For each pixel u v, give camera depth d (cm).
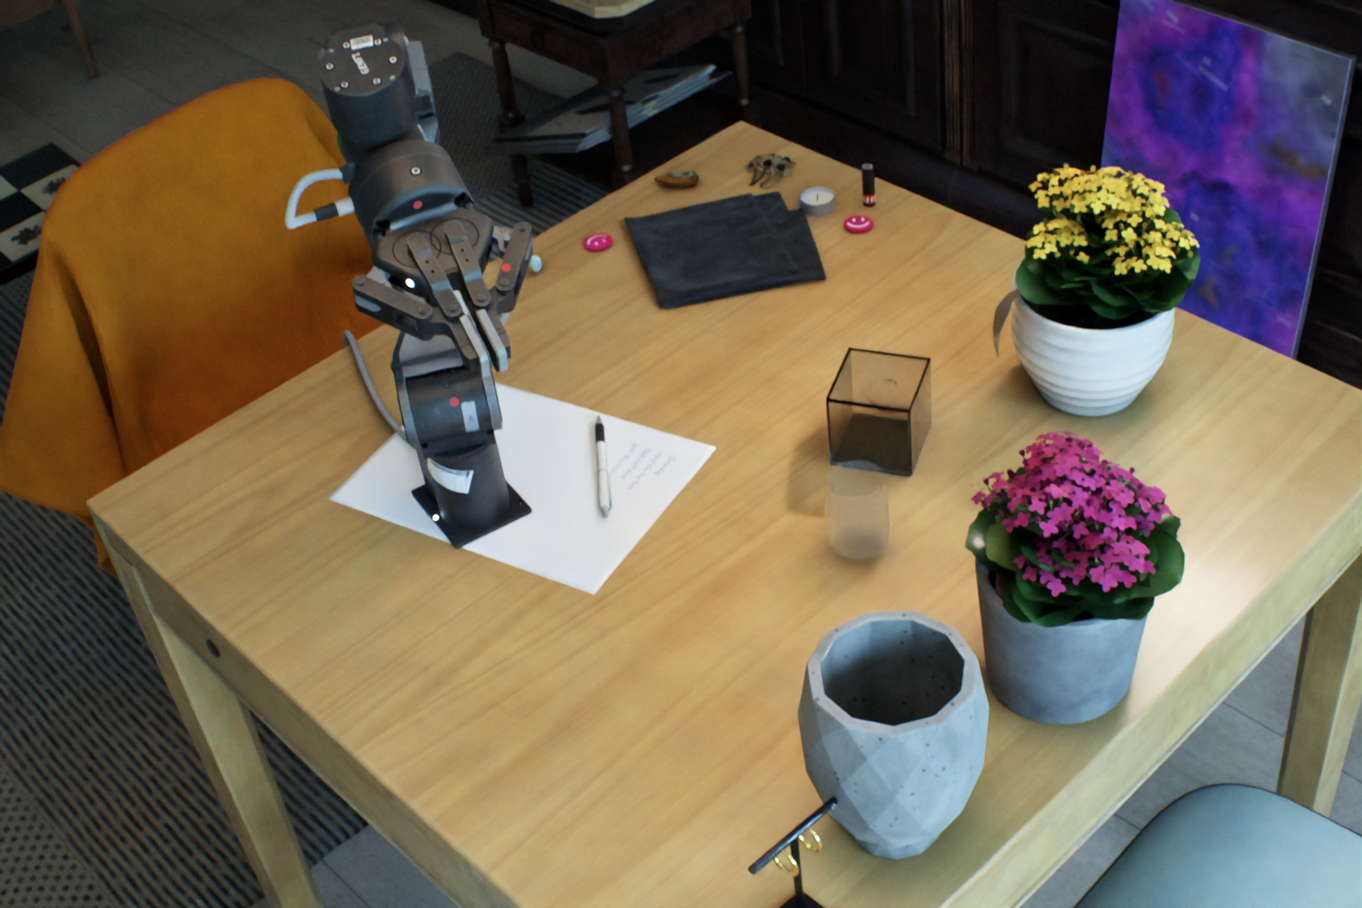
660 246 183.5
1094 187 143.1
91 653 250.6
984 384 161.2
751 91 346.4
